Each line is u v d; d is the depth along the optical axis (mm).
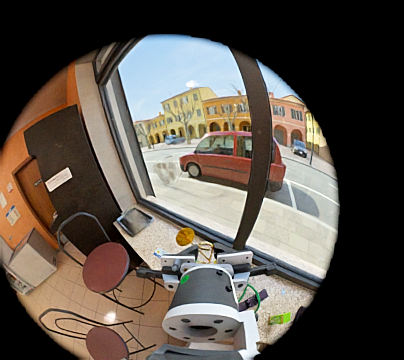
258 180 231
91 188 700
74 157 539
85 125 554
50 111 767
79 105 449
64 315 614
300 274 177
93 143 642
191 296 57
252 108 134
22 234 980
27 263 767
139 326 672
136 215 920
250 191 267
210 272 78
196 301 51
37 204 1291
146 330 633
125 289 1052
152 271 128
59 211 562
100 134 649
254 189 254
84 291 1013
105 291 444
